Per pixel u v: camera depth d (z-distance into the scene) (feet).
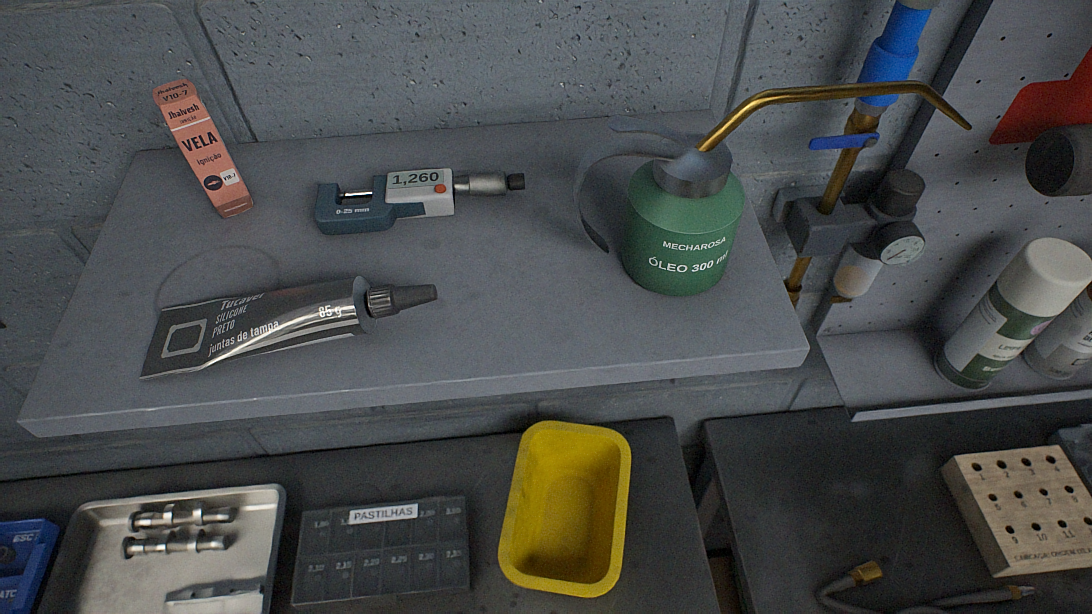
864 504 3.039
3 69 1.545
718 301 1.410
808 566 2.873
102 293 1.447
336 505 2.909
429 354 1.336
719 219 1.260
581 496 2.994
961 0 1.651
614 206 1.594
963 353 2.440
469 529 2.927
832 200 1.955
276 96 1.672
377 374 1.309
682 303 1.408
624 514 2.674
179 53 1.557
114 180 1.826
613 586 2.771
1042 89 1.811
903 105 1.895
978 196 2.133
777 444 3.230
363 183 1.657
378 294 1.296
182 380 1.306
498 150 1.729
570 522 2.922
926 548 2.913
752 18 1.637
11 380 2.529
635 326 1.372
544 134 1.768
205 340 1.332
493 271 1.471
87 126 1.685
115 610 2.734
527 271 1.470
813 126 1.922
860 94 1.164
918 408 2.439
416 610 2.724
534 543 2.856
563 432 2.916
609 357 1.326
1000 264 2.439
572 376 1.326
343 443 3.180
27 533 2.930
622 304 1.408
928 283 2.490
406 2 1.515
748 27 1.657
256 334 1.285
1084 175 1.672
